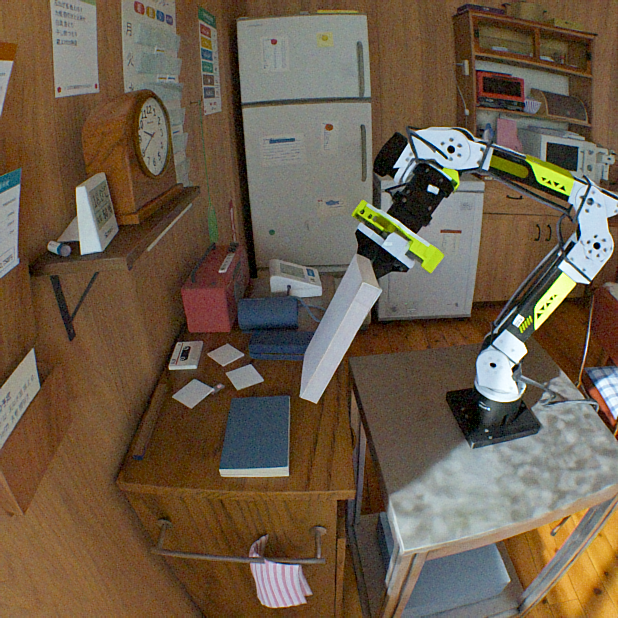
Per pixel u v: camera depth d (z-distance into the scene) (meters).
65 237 0.534
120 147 0.527
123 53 0.681
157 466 0.669
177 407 0.808
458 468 0.628
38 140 0.462
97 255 0.468
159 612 0.700
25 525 0.381
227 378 0.888
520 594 0.852
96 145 0.526
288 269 1.220
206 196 1.399
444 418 0.737
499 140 2.206
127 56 0.698
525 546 1.124
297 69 1.760
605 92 2.228
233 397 0.832
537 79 2.246
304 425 0.754
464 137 0.525
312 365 0.601
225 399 0.827
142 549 0.705
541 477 0.579
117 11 0.621
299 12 2.164
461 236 2.190
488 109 2.120
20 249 0.445
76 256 0.473
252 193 2.043
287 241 2.143
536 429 0.662
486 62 2.235
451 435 0.697
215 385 0.868
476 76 2.072
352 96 1.815
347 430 0.736
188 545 0.732
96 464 0.600
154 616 0.671
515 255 2.385
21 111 0.410
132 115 0.534
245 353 0.968
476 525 0.524
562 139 2.079
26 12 0.372
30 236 0.467
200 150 1.315
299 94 1.817
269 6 2.144
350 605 1.039
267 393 0.839
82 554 0.491
